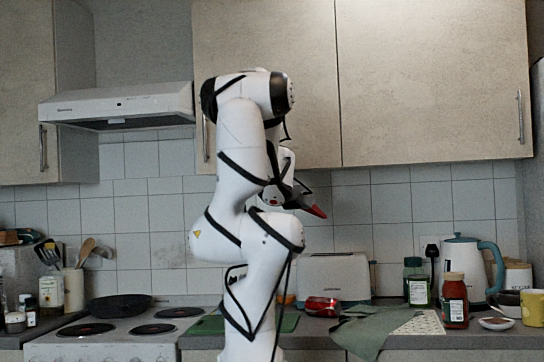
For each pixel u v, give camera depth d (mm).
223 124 1238
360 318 1865
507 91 1860
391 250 2232
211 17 2028
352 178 2260
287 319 1871
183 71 2387
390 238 2233
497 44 1866
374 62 1931
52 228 2471
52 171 2123
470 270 1928
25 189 2495
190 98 2026
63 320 2102
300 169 1971
